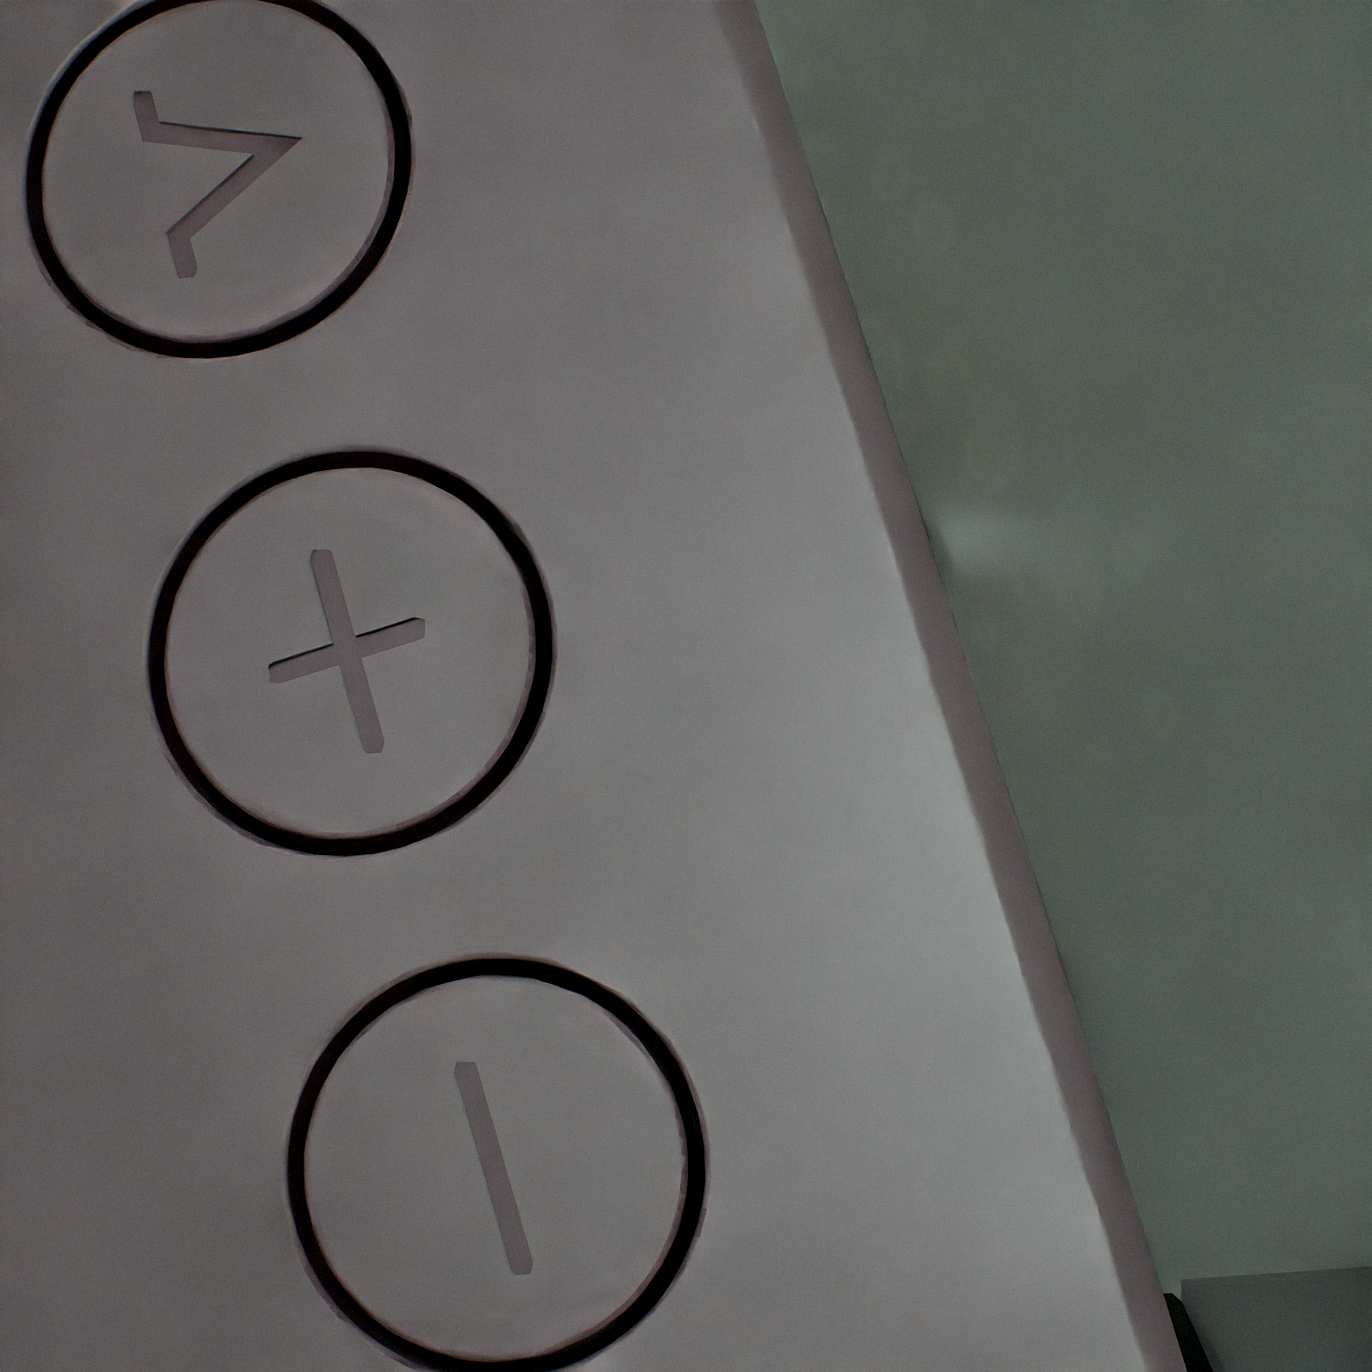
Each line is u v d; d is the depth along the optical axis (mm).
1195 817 216
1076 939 221
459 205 85
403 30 86
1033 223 222
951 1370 79
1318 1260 211
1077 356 220
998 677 224
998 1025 80
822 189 231
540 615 84
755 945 81
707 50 85
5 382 85
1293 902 212
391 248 85
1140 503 218
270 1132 81
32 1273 81
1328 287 210
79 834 83
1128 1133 219
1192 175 215
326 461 85
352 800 82
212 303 85
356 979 82
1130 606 218
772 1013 80
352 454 84
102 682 83
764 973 81
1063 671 221
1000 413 224
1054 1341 79
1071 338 221
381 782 82
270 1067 81
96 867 83
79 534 84
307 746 83
